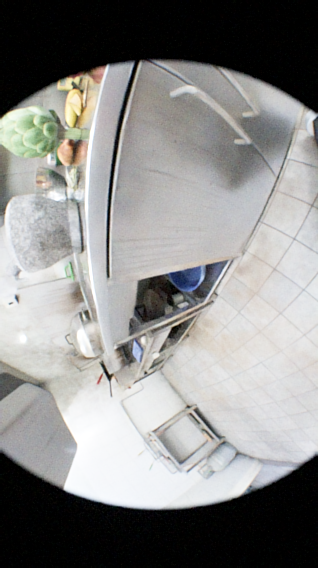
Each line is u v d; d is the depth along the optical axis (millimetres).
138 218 244
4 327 774
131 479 803
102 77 52
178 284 944
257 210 477
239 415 1008
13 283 676
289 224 520
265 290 716
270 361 738
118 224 230
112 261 275
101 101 78
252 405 875
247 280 799
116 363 1203
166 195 240
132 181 190
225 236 463
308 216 431
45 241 200
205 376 1346
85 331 768
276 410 680
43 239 195
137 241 278
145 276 403
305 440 407
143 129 134
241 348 927
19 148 103
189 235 355
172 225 300
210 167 239
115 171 166
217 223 387
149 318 1675
